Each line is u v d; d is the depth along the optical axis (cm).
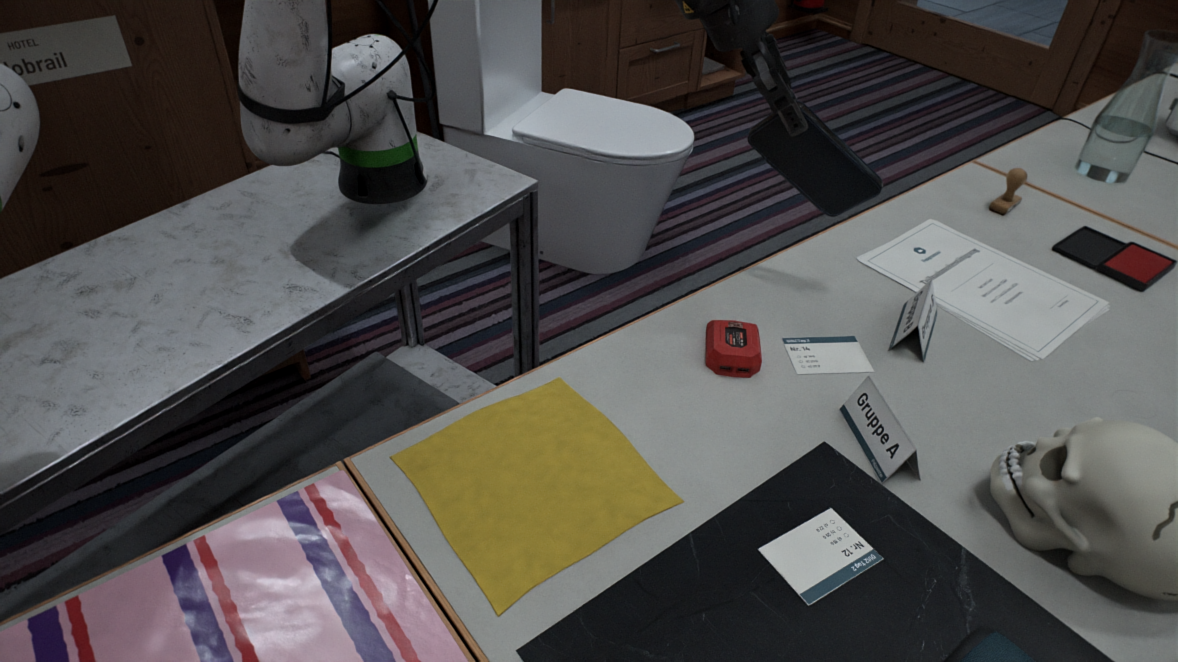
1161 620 75.5
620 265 245.7
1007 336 108.7
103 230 154.1
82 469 91.3
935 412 97.0
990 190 141.9
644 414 95.4
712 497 85.7
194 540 79.6
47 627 71.9
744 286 116.7
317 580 76.4
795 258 122.9
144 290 113.1
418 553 79.2
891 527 83.0
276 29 99.6
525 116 241.4
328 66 104.7
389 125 126.7
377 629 72.6
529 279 152.9
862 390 93.8
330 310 112.9
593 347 104.9
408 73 127.1
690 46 320.9
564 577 77.5
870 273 120.2
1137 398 99.9
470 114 228.9
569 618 73.9
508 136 230.2
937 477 88.8
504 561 78.6
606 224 232.4
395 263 120.1
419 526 81.8
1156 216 136.2
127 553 134.2
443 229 128.0
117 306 110.0
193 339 105.0
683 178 296.4
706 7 78.7
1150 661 72.2
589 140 221.7
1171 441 73.4
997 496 82.3
